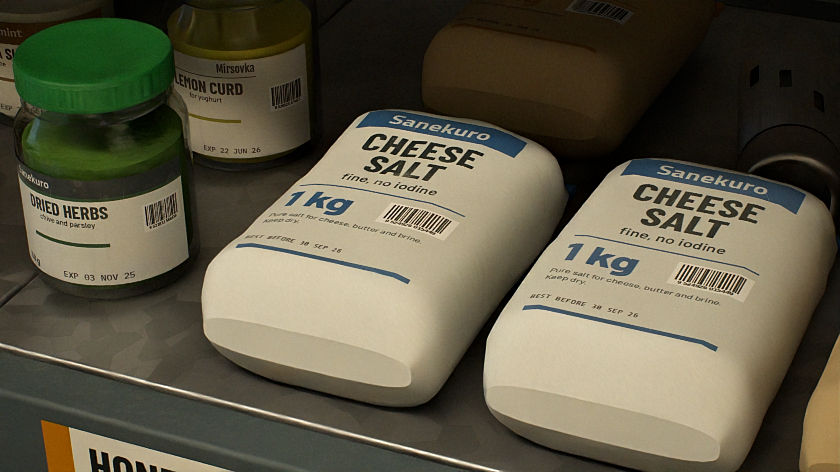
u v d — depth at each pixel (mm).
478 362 872
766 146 937
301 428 836
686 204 856
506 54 1003
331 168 897
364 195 870
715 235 834
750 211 850
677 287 800
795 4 1186
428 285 816
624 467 806
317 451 821
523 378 789
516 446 819
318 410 844
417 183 878
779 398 844
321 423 836
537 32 1008
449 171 886
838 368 757
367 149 909
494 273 864
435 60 1021
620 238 834
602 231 839
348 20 1179
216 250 958
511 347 791
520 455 814
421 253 830
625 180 877
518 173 897
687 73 1109
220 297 839
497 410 800
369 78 1113
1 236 974
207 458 830
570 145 1005
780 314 803
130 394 859
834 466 744
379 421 837
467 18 1025
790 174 930
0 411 870
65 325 905
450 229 849
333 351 822
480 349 881
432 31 1163
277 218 858
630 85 1000
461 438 825
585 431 787
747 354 772
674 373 765
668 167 885
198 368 873
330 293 818
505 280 882
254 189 1008
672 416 766
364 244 834
